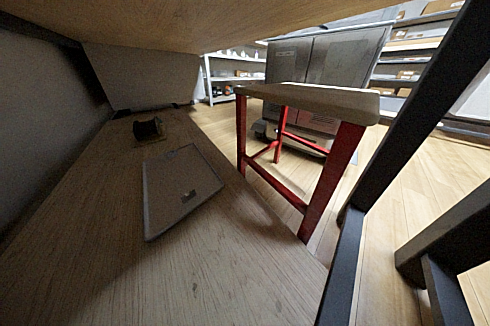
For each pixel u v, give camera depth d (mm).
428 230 233
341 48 385
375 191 262
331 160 149
